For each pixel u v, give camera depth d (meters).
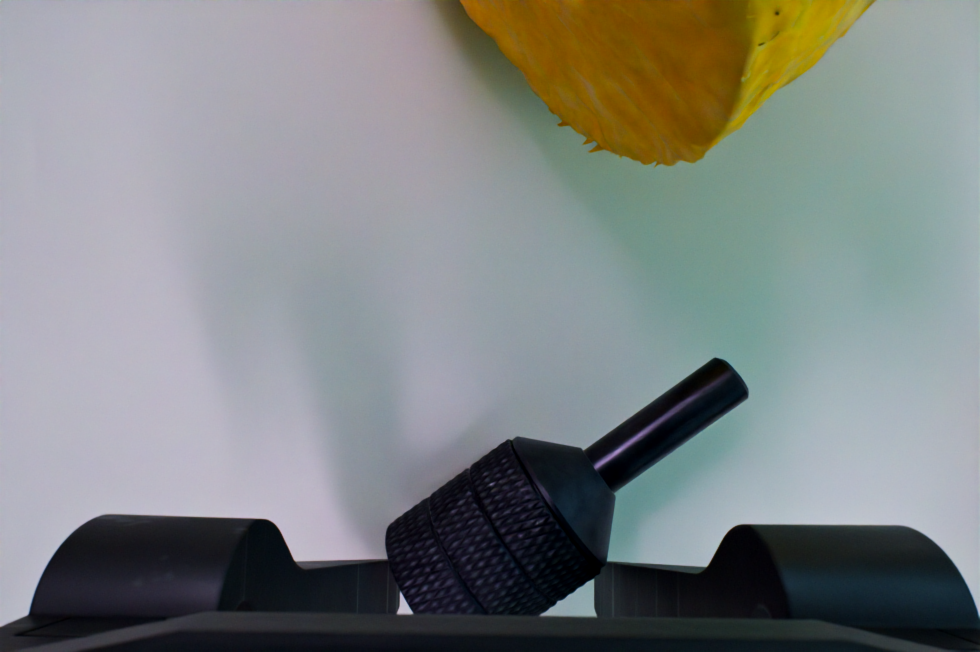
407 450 0.137
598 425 0.138
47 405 0.131
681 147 0.082
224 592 0.065
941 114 0.131
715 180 0.131
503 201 0.129
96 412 0.132
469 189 0.129
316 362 0.133
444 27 0.123
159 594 0.064
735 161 0.130
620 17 0.072
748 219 0.132
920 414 0.141
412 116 0.126
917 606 0.064
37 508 0.135
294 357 0.132
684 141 0.079
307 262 0.129
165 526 0.071
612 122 0.097
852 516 0.144
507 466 0.115
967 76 0.130
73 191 0.125
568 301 0.133
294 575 0.082
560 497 0.111
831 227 0.133
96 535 0.069
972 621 0.063
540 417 0.137
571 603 0.144
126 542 0.068
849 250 0.134
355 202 0.128
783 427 0.140
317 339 0.132
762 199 0.132
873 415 0.141
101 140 0.124
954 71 0.130
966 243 0.135
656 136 0.089
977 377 0.140
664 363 0.136
